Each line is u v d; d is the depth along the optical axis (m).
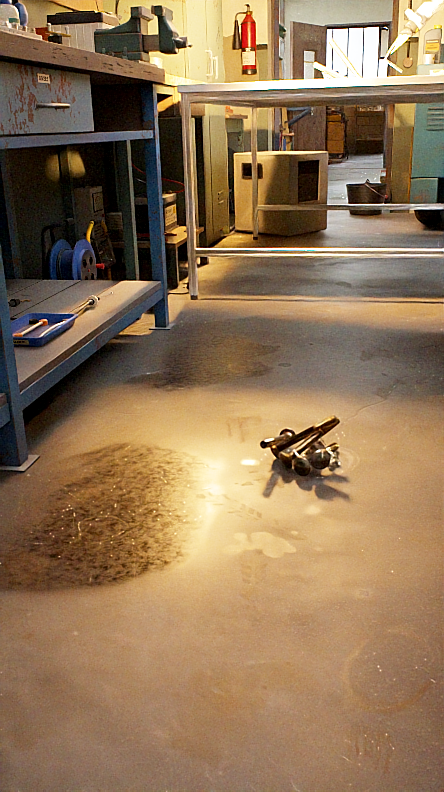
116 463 1.646
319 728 0.911
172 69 3.765
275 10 5.917
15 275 2.778
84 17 2.554
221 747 0.887
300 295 3.197
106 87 2.484
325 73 4.099
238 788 0.832
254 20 5.581
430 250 2.912
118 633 1.092
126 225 2.743
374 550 1.285
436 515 1.393
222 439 1.756
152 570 1.245
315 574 1.222
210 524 1.384
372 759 0.865
